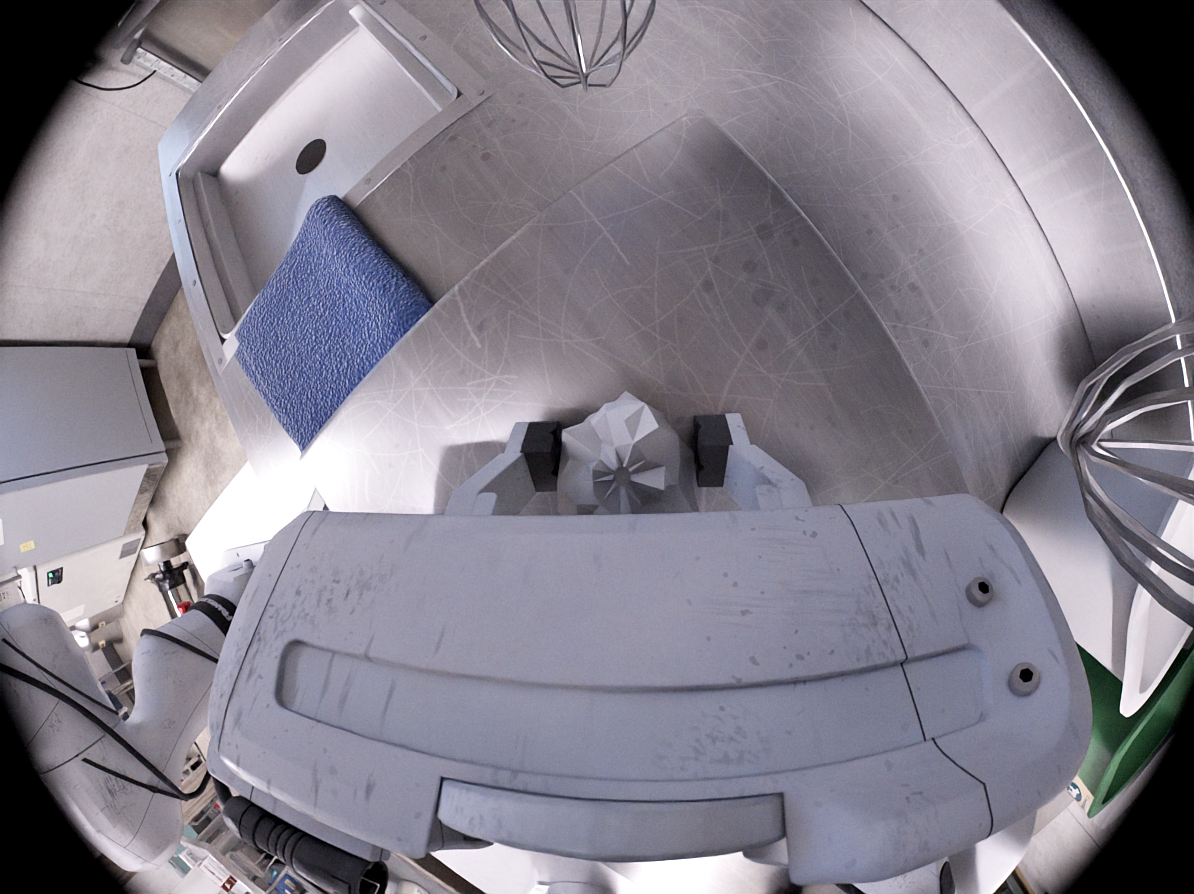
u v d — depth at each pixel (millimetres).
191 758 1941
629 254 134
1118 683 125
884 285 212
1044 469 192
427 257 240
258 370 248
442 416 149
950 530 70
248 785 52
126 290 986
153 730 165
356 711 60
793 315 130
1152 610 104
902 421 130
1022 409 207
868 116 193
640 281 135
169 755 166
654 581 74
